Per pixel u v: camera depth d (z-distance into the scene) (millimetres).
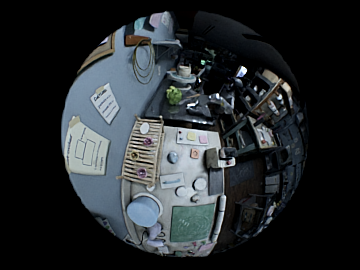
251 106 923
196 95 752
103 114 146
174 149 476
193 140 514
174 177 384
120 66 136
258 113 860
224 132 1620
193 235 163
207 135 583
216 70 2794
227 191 1086
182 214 266
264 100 584
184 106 630
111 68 99
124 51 97
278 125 922
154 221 142
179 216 256
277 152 1077
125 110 285
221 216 237
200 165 457
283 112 572
